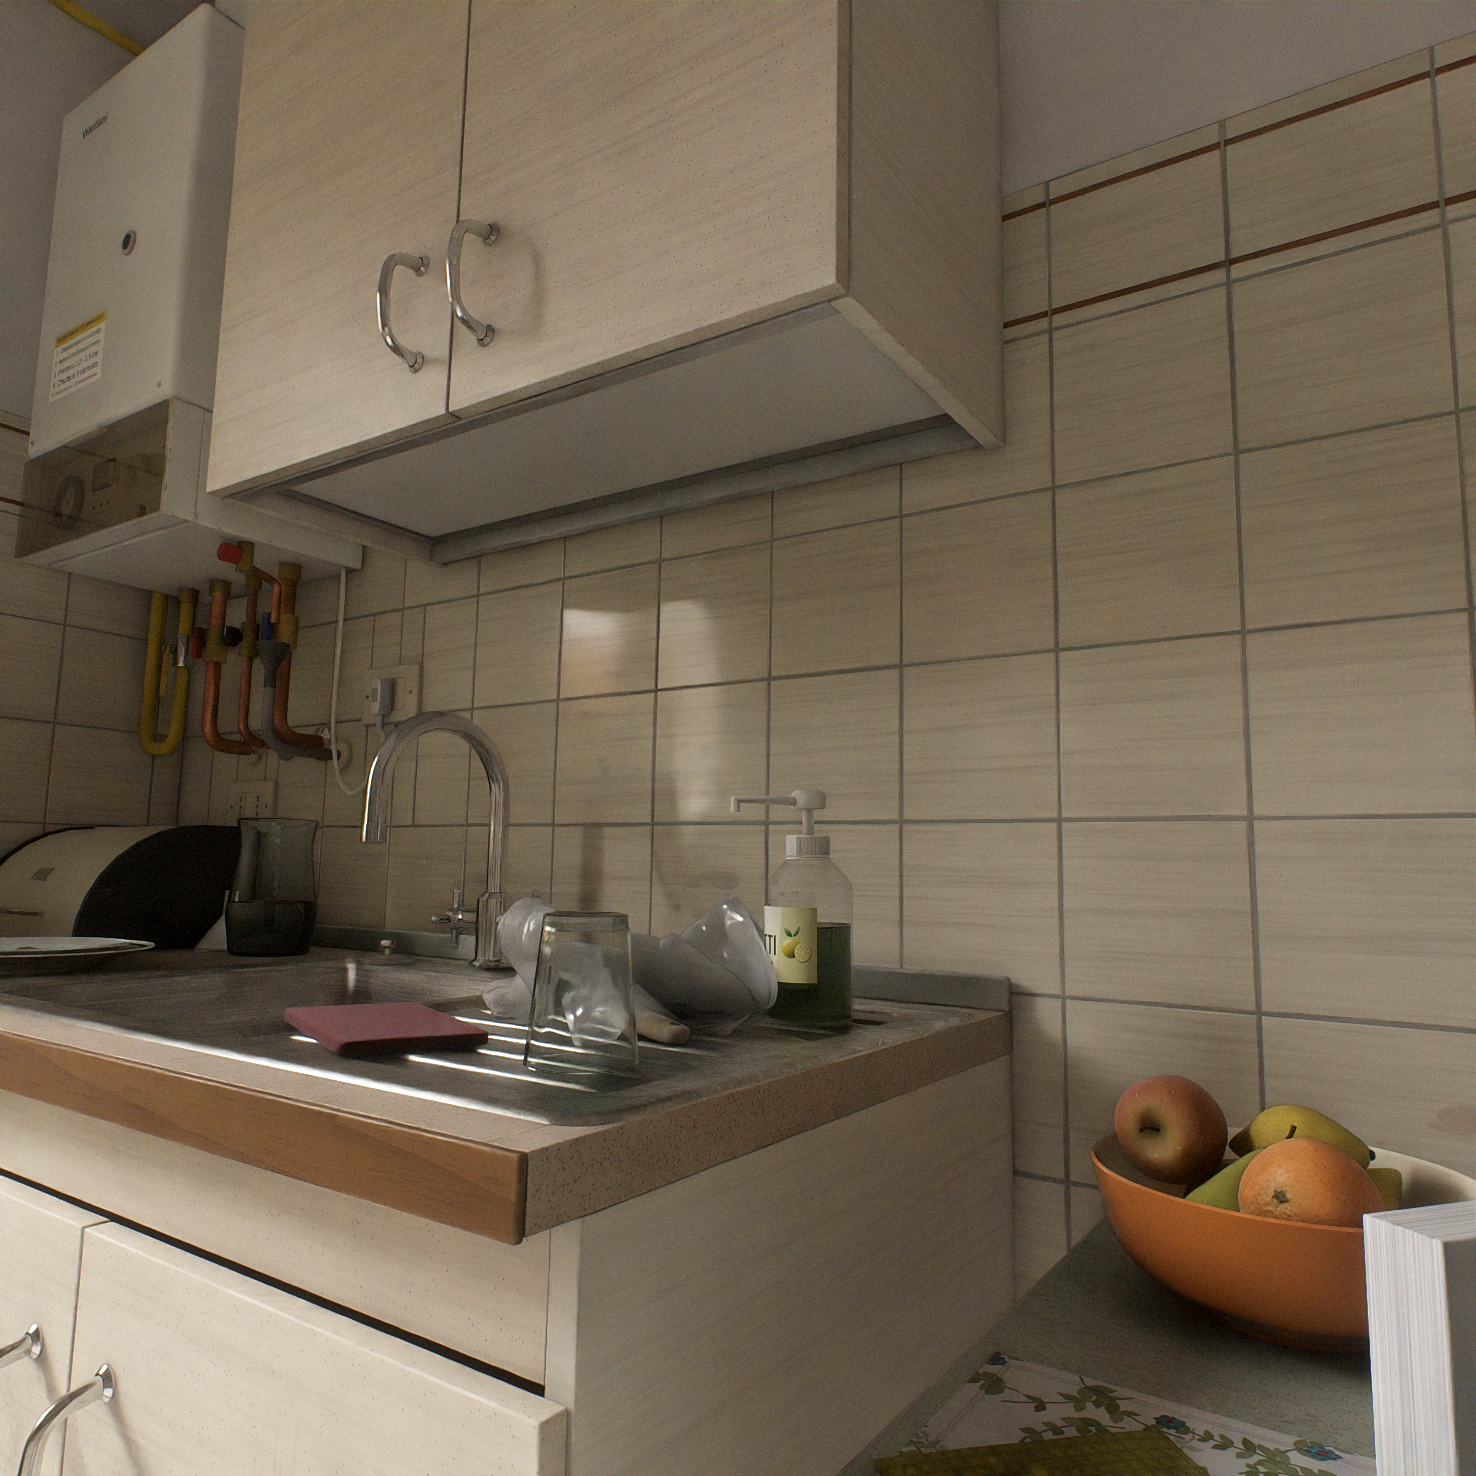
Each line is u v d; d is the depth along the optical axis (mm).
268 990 1154
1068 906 913
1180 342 914
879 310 776
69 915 1312
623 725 1223
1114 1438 488
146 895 1358
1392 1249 443
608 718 1237
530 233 910
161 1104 592
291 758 1586
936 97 895
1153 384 923
